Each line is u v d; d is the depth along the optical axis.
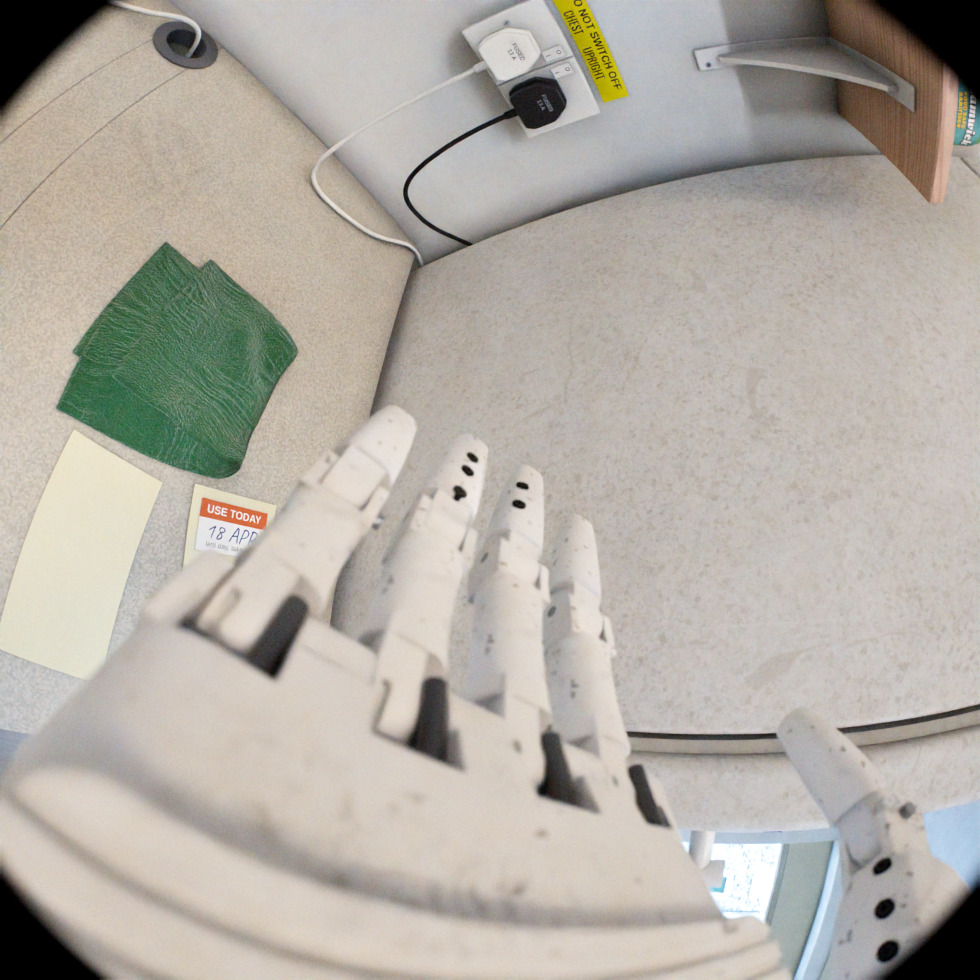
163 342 0.247
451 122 0.379
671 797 0.208
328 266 0.409
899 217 0.233
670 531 0.273
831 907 1.281
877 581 0.190
